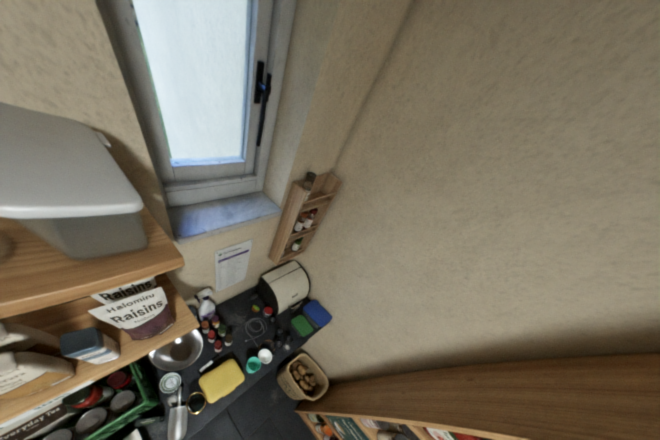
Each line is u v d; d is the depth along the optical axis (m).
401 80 0.616
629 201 0.497
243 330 1.078
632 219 0.502
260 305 1.198
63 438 0.631
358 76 0.598
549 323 0.620
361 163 0.744
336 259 1.002
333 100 0.593
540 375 0.615
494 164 0.558
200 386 0.833
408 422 0.725
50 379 0.406
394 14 0.559
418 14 0.576
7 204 0.197
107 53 0.315
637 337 0.565
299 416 1.726
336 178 0.813
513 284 0.620
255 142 0.673
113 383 0.720
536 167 0.530
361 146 0.726
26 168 0.226
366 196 0.773
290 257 1.081
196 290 0.873
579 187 0.513
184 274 0.735
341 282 1.045
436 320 0.789
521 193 0.551
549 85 0.498
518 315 0.644
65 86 0.313
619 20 0.458
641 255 0.514
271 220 0.819
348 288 1.027
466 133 0.569
